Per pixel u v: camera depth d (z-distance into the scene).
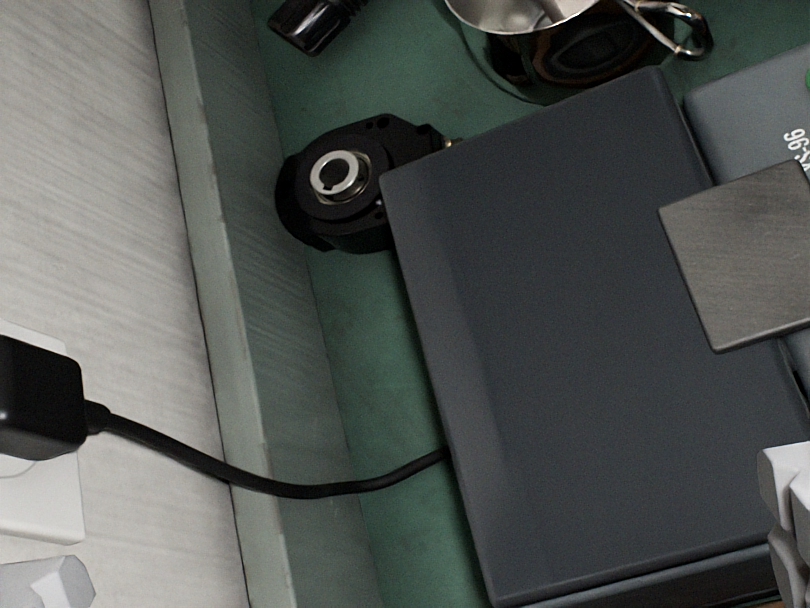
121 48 0.599
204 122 0.582
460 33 0.622
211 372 0.527
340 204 0.577
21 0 0.539
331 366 0.585
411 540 0.534
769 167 0.394
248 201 0.584
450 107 0.608
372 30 0.649
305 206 0.586
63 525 0.403
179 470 0.489
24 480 0.396
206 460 0.452
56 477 0.410
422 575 0.526
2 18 0.520
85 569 0.110
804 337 0.402
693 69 0.554
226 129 0.598
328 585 0.496
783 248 0.382
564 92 0.537
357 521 0.540
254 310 0.542
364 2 0.646
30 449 0.387
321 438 0.545
